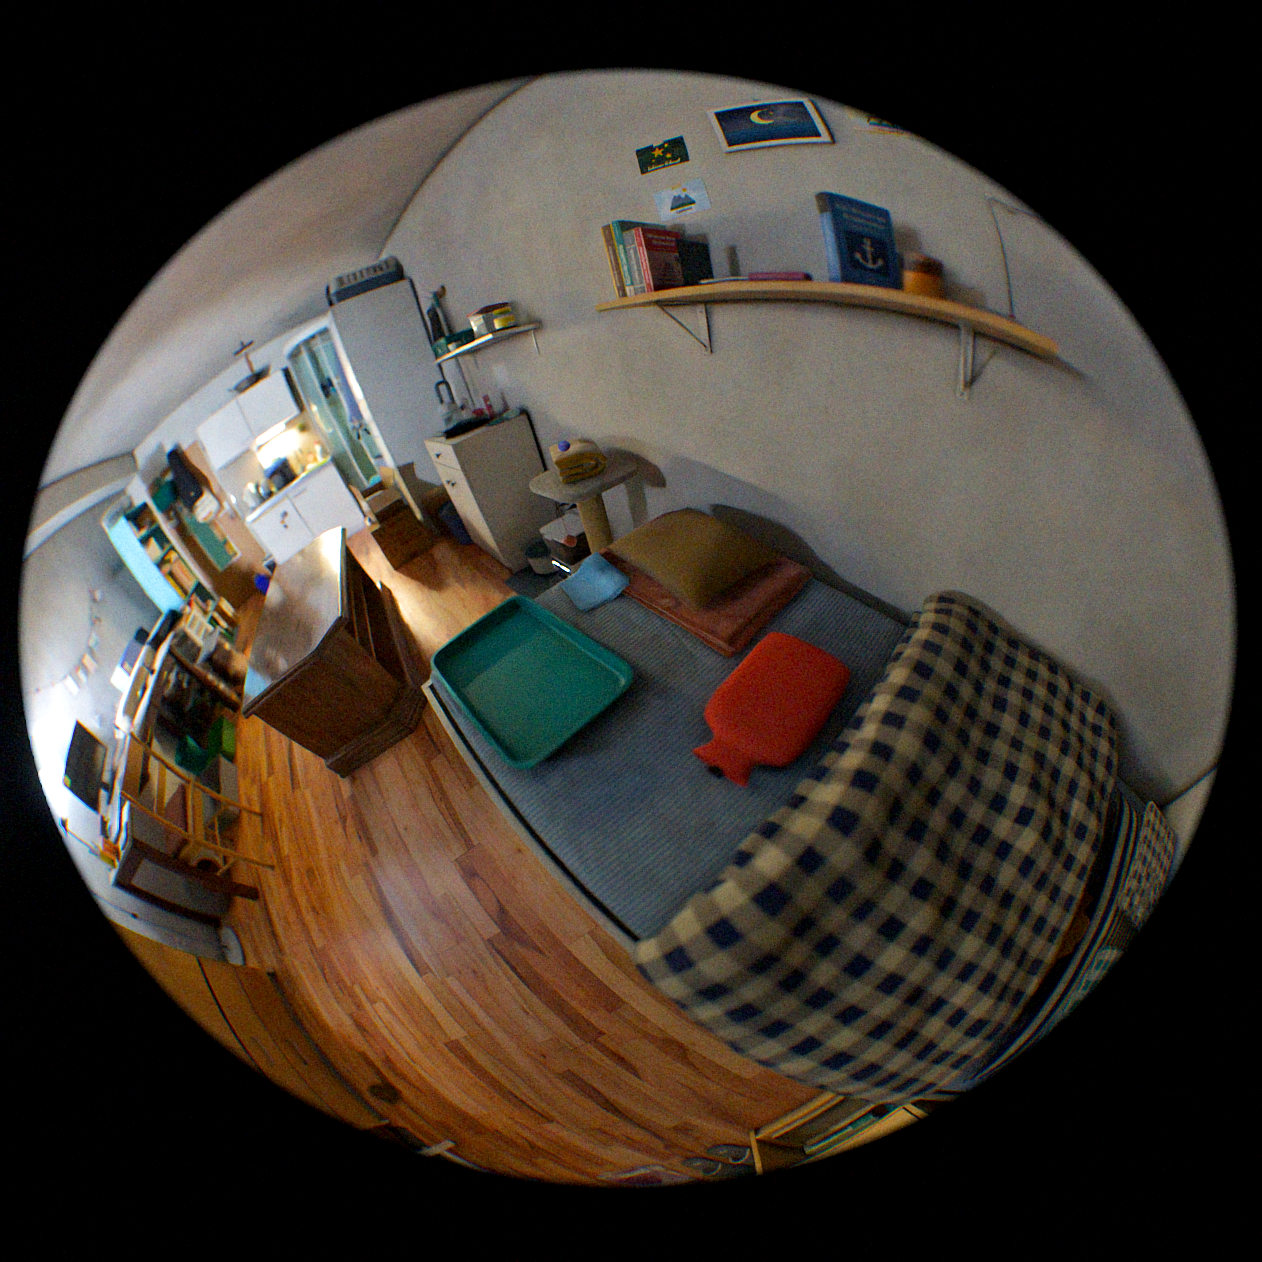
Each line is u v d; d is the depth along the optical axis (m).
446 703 0.783
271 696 0.817
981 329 0.212
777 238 0.348
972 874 0.264
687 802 0.555
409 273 1.141
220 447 1.603
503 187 0.444
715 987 0.254
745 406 0.749
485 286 0.950
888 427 0.531
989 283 0.149
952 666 0.471
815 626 0.759
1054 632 0.432
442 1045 0.410
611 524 1.601
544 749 0.654
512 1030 0.497
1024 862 0.227
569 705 0.714
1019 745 0.357
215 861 0.701
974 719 0.422
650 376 0.874
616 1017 0.539
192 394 1.105
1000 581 0.512
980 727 0.411
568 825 0.552
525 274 0.799
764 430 0.763
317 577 1.240
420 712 1.344
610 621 0.864
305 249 0.508
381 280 1.095
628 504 1.403
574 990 0.611
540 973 0.653
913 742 0.398
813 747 0.576
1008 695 0.420
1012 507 0.411
